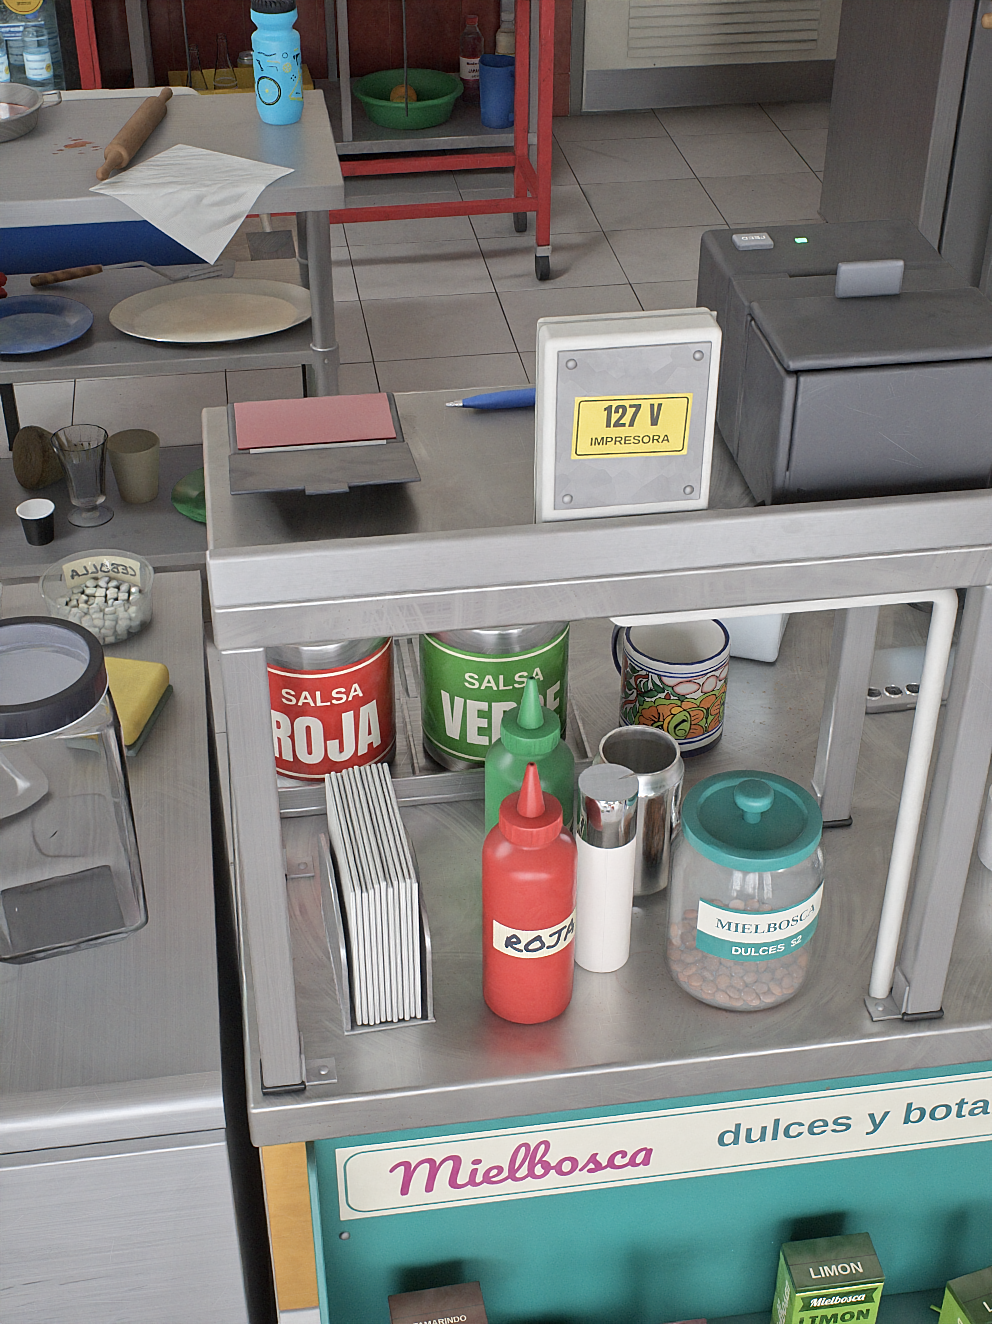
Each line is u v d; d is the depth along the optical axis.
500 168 5.069
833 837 1.400
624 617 1.042
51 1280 1.250
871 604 1.065
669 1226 1.346
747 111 5.451
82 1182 1.198
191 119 2.870
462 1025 1.242
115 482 3.187
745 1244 1.373
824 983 1.275
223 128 2.837
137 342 2.852
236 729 1.022
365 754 1.412
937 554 1.023
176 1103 1.192
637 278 4.473
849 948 1.303
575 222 4.758
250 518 1.045
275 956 1.125
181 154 2.743
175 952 1.298
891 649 1.587
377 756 1.424
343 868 1.193
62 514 3.100
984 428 1.014
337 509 1.054
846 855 1.383
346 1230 1.293
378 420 1.116
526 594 0.997
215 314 2.921
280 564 0.963
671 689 1.435
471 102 5.009
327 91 5.103
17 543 3.024
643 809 1.290
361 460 1.062
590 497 0.981
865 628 1.305
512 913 1.185
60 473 3.150
